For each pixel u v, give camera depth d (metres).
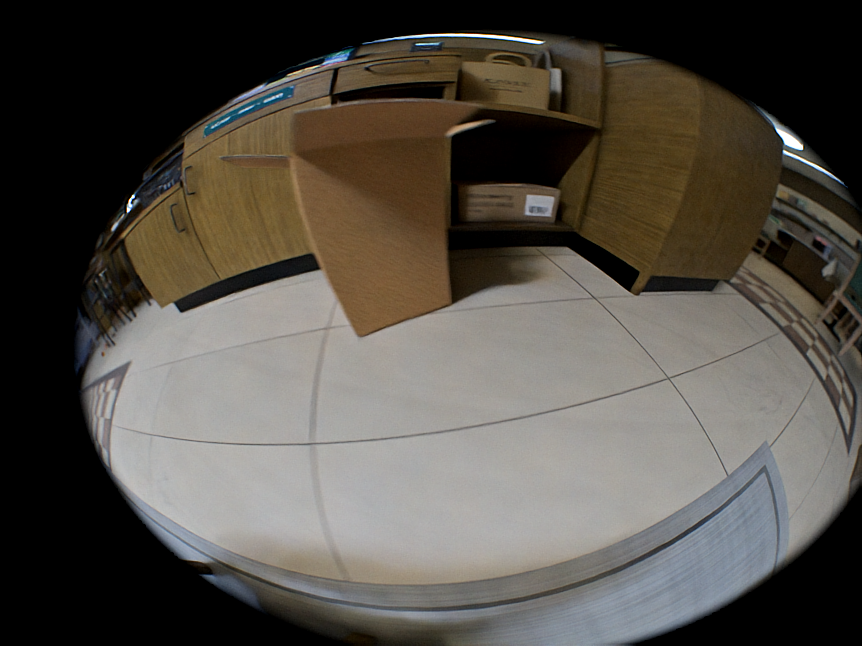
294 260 0.628
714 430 0.320
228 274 0.499
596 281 0.668
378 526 0.213
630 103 0.202
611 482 0.272
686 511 0.209
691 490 0.241
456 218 0.700
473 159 0.816
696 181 0.289
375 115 0.112
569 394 0.386
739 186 0.274
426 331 0.482
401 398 0.369
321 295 0.575
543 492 0.266
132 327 0.461
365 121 0.119
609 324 0.524
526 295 0.589
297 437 0.296
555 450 0.314
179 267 0.357
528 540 0.210
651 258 0.514
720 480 0.241
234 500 0.174
